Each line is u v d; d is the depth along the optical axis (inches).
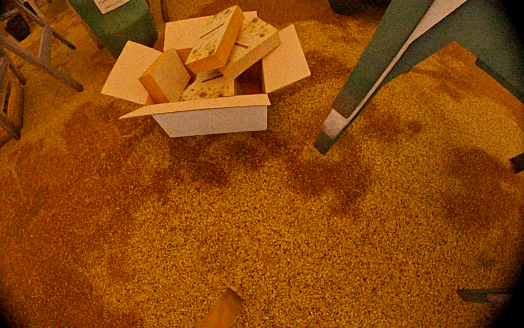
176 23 20.84
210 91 18.47
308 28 31.24
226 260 16.25
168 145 21.94
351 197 18.00
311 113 22.72
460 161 18.62
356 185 18.49
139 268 16.11
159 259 16.46
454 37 6.43
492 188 16.70
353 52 27.77
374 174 18.85
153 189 19.61
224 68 17.43
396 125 21.34
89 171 21.08
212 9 36.71
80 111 25.99
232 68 17.77
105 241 17.30
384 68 9.69
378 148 20.14
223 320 11.13
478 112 21.65
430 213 16.50
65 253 16.71
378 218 16.88
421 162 19.01
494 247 13.91
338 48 28.31
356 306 13.74
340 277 14.95
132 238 17.40
